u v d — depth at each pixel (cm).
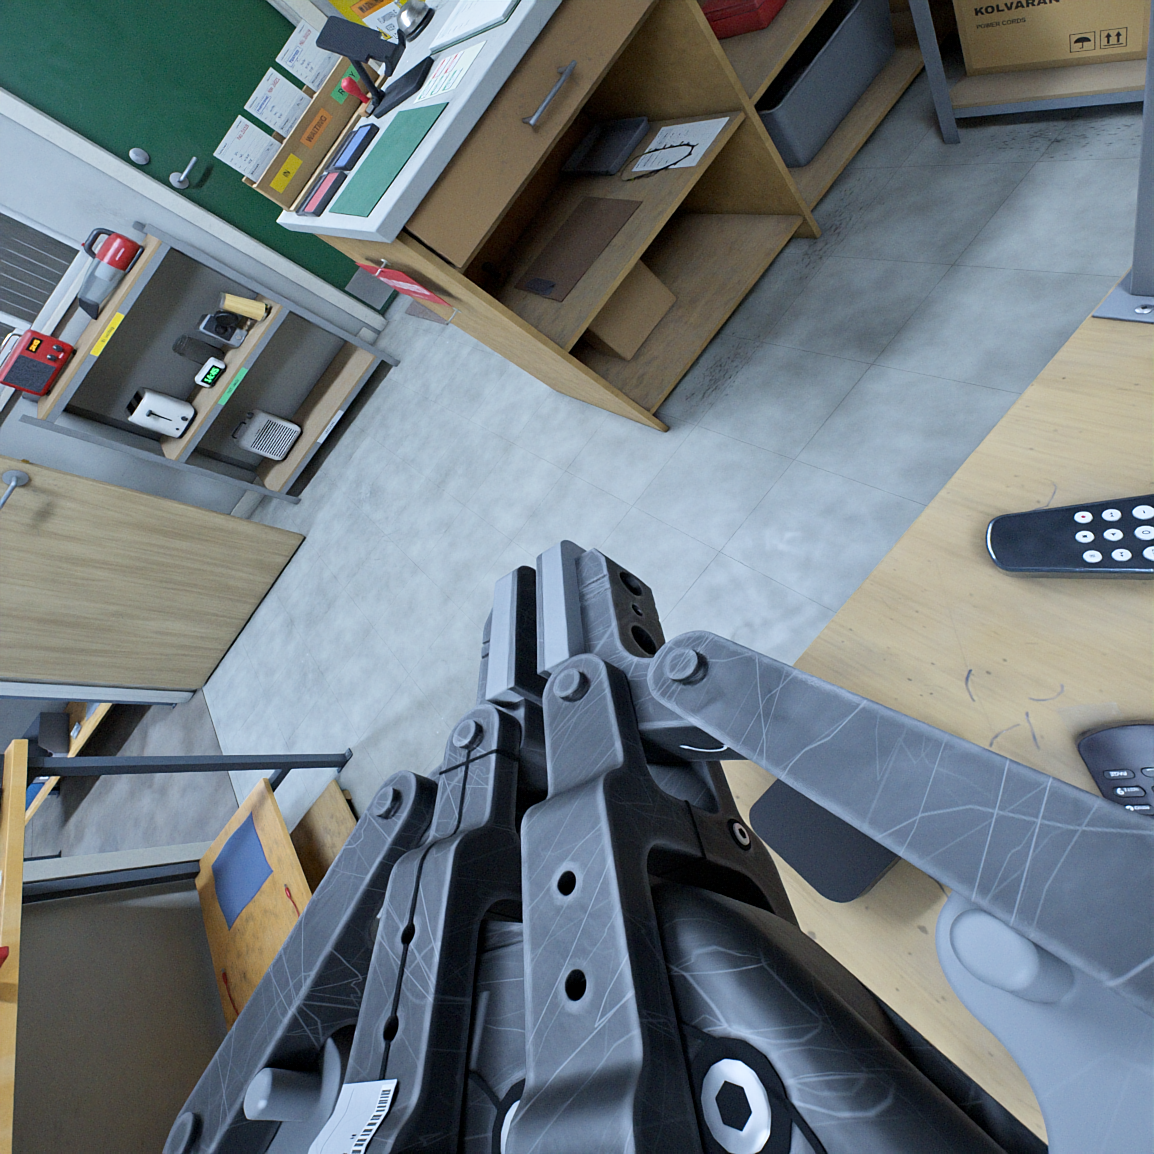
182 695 274.6
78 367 215.7
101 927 161.3
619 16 102.3
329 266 285.6
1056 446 36.2
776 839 35.1
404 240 103.3
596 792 6.5
